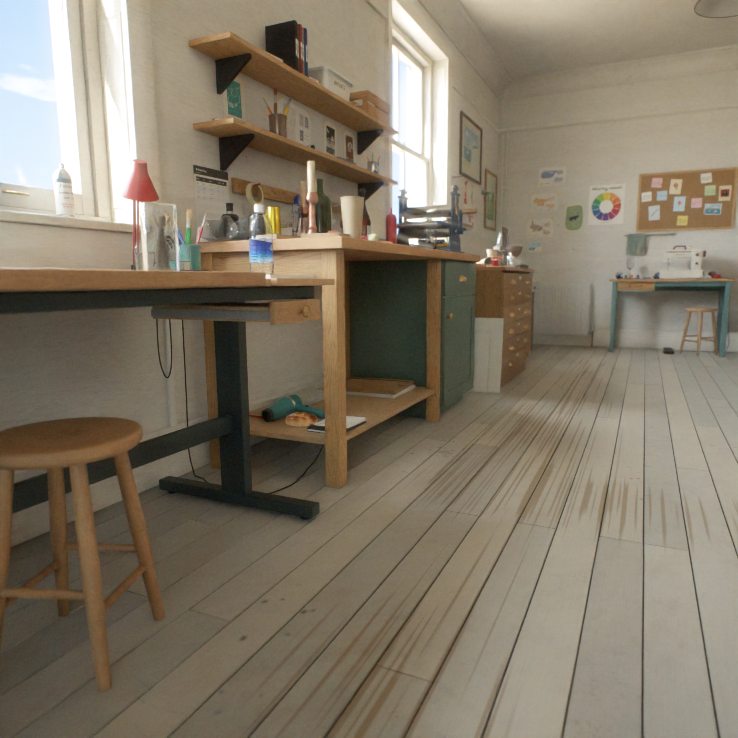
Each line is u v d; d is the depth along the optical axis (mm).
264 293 1487
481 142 5939
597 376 4520
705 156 5853
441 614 1317
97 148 2010
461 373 3422
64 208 1812
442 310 3052
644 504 1957
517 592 1407
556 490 2085
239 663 1152
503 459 2448
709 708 1024
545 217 6576
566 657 1165
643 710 1024
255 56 2301
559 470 2303
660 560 1563
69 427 1189
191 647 1203
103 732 977
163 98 2105
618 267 6332
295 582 1459
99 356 1920
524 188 6628
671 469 2308
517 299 4260
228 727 987
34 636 1244
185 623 1288
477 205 6014
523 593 1402
